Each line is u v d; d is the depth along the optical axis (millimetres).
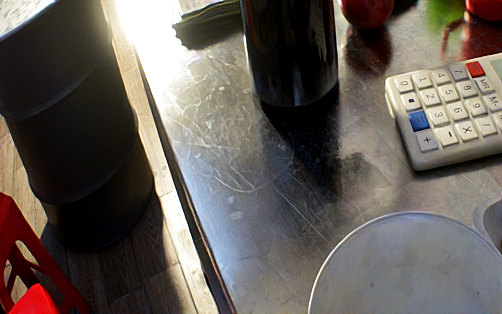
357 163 472
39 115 1163
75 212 1369
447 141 453
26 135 1193
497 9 608
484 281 313
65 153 1257
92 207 1386
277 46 490
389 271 352
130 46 2372
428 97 502
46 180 1289
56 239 1514
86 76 1225
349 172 465
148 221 1542
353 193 446
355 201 439
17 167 1815
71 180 1307
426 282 349
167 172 1696
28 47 1062
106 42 1324
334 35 526
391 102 519
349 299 338
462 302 330
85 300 1294
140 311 1299
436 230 337
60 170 1276
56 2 1076
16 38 1031
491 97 485
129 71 2204
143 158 1587
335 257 325
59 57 1140
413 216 340
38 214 1606
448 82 516
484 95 493
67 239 1450
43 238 1519
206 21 704
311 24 485
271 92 526
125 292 1349
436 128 472
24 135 1195
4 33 1010
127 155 1445
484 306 311
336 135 503
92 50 1246
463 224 326
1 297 876
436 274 345
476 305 319
